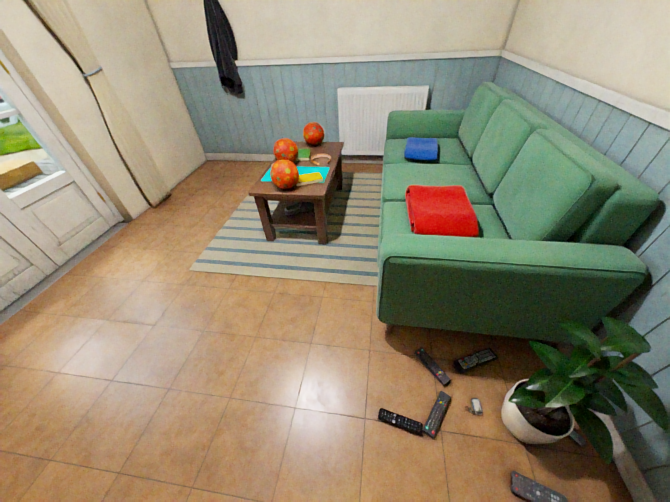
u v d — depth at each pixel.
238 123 2.863
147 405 1.181
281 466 0.999
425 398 1.147
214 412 1.146
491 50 2.156
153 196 2.370
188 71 2.601
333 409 1.132
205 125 2.934
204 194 2.585
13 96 1.602
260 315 1.505
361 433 1.063
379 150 2.739
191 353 1.354
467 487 0.933
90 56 1.832
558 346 1.279
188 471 1.003
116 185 2.137
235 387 1.219
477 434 1.044
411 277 1.009
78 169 1.955
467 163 1.895
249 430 1.090
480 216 1.372
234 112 2.793
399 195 1.583
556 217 0.969
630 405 0.926
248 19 2.270
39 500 0.967
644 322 0.895
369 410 1.123
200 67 2.562
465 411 1.104
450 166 1.818
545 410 0.956
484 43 2.147
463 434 1.046
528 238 1.073
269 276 1.721
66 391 1.246
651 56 0.945
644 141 0.938
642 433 0.882
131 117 2.227
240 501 0.934
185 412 1.152
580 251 0.918
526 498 0.891
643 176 0.932
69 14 1.681
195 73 2.603
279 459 1.015
